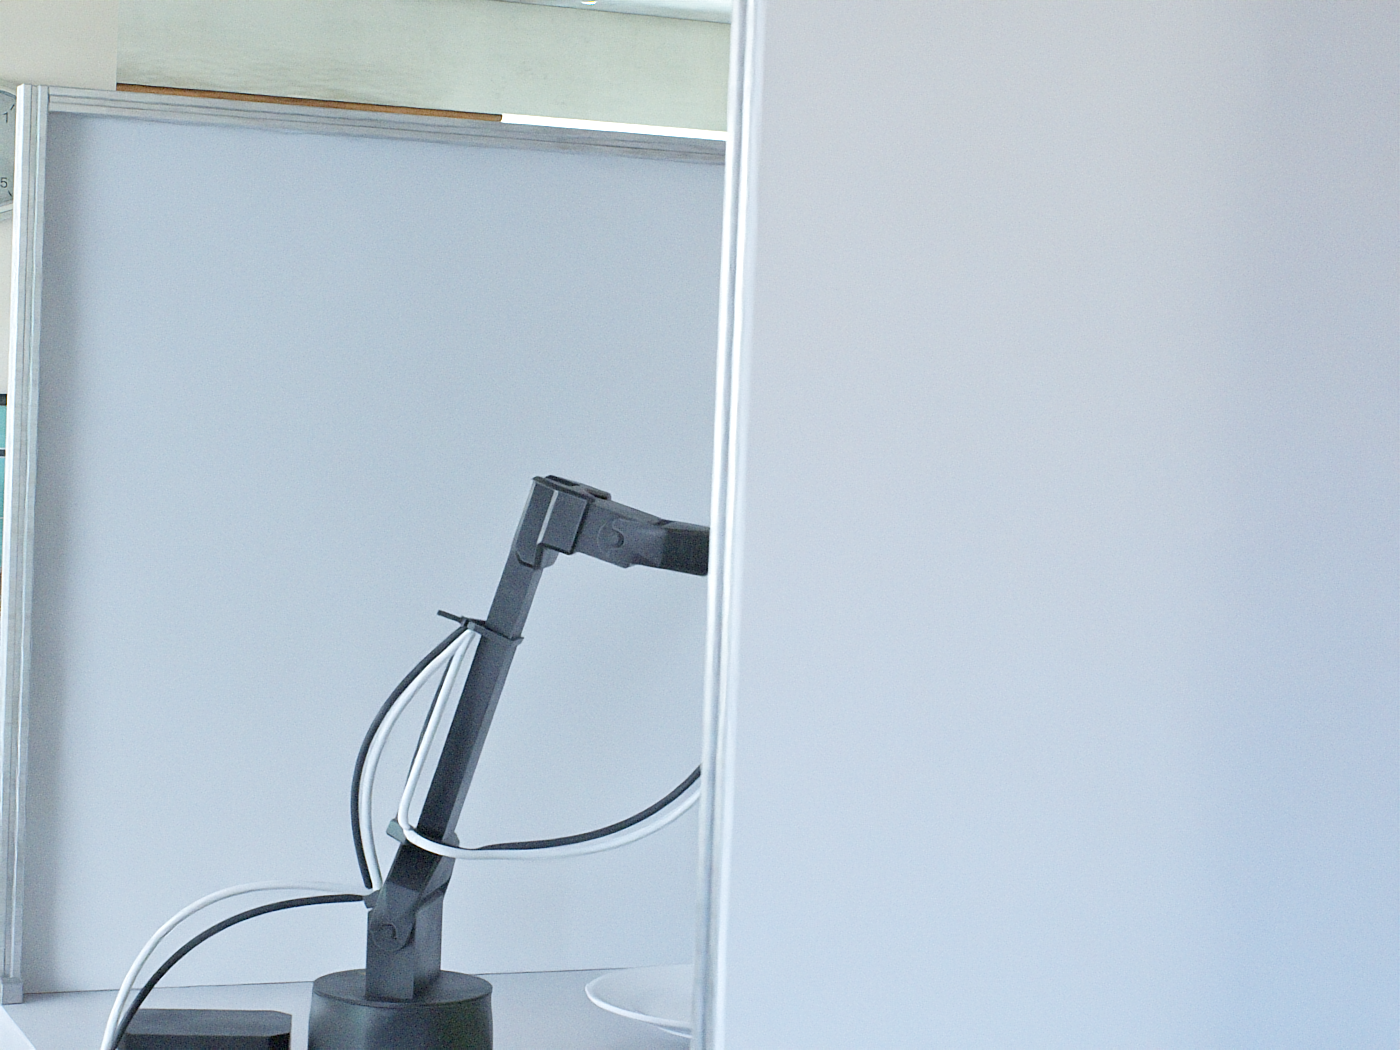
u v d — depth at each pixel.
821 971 0.957
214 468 2.315
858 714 0.958
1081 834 0.994
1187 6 0.994
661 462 2.467
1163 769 1.006
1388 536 1.038
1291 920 1.030
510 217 2.402
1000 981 0.984
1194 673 1.008
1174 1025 1.013
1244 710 1.017
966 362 0.967
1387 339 1.033
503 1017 2.259
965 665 0.973
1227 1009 1.021
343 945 2.377
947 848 0.973
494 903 2.427
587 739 2.453
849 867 0.959
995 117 0.966
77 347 2.267
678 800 2.489
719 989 0.946
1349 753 1.036
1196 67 0.996
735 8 0.952
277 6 6.888
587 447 2.439
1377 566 1.037
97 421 2.276
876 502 0.956
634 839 1.937
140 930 2.310
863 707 0.958
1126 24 0.984
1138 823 1.003
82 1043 2.111
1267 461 1.016
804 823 0.952
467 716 1.934
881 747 0.962
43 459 2.261
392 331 2.367
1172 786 1.007
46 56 5.209
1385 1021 1.048
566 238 2.422
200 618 2.316
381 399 2.366
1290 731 1.026
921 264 0.958
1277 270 1.013
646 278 2.453
